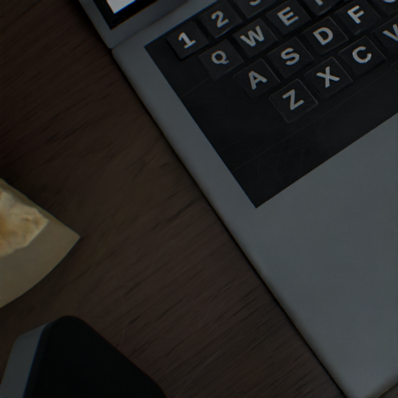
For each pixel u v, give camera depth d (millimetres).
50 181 359
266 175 340
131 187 357
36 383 68
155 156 362
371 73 357
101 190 357
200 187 343
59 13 393
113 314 336
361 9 367
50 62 382
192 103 353
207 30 367
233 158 343
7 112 373
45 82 378
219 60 359
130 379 83
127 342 332
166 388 325
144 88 357
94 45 385
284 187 338
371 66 357
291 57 359
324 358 314
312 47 361
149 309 337
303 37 364
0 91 377
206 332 333
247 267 343
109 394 78
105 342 82
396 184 338
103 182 358
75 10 393
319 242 330
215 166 343
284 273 325
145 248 347
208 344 331
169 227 350
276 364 328
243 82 355
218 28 366
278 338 332
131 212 353
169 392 324
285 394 323
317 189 338
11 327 334
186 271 343
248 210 335
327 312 319
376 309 319
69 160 363
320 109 351
